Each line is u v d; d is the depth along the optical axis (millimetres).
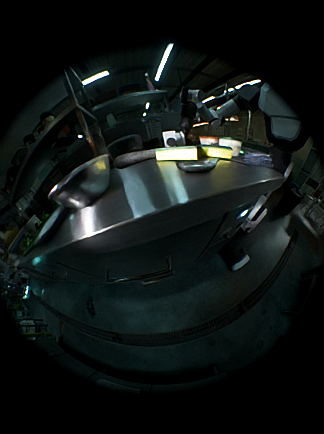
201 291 528
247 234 562
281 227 465
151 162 199
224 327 223
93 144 241
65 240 69
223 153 133
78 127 200
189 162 111
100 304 549
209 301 442
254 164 102
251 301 266
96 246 77
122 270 261
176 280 659
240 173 81
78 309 460
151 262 240
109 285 711
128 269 260
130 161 231
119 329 361
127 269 258
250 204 174
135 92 187
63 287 658
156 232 80
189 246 215
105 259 169
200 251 300
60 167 368
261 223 679
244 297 324
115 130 360
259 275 368
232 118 445
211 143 235
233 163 117
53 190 50
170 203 64
